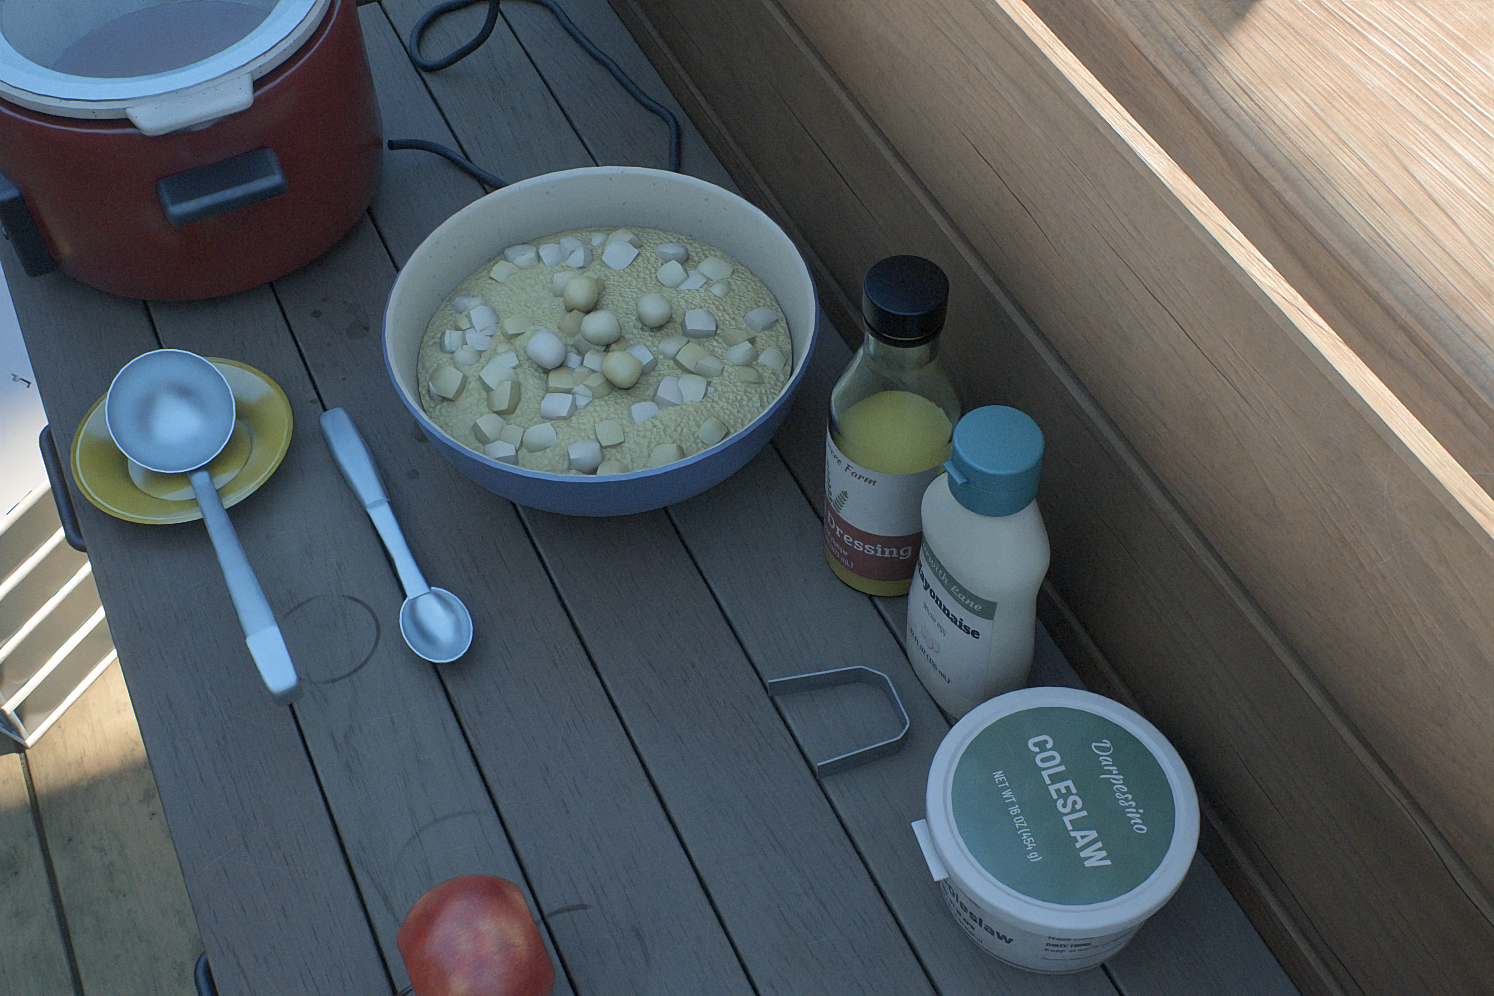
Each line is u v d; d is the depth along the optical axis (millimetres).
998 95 777
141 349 1069
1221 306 670
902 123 882
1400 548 619
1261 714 753
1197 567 759
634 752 892
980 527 788
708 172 1162
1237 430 691
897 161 909
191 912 1768
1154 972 815
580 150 1176
